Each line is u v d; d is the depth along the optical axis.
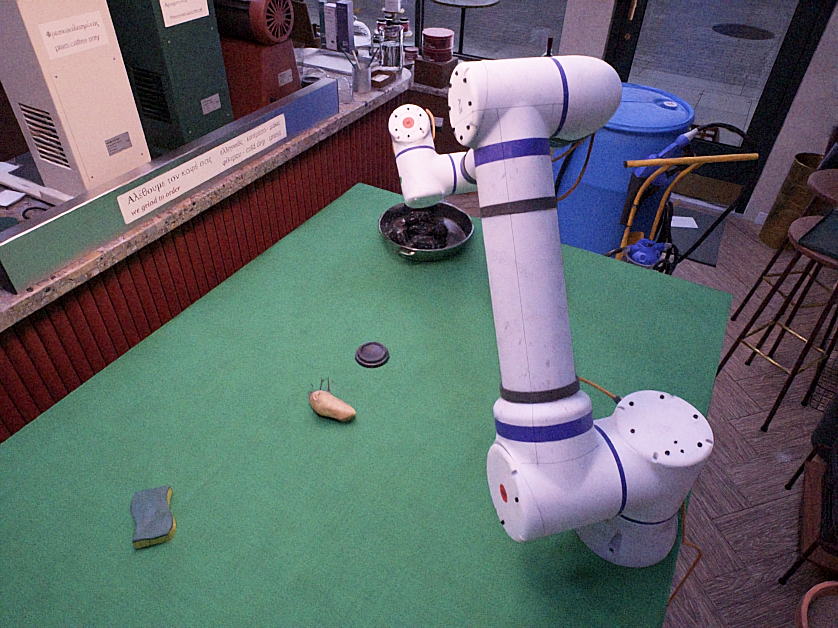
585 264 1.804
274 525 1.108
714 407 2.336
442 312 1.605
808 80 2.961
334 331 1.531
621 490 0.914
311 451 1.239
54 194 1.491
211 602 0.996
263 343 1.487
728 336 2.669
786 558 1.858
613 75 0.888
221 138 1.620
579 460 0.893
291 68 1.947
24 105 1.405
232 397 1.346
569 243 2.574
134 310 1.560
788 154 3.187
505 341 0.910
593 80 0.869
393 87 2.303
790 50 2.985
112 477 1.175
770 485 2.064
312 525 1.110
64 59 1.284
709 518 1.957
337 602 1.003
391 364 1.445
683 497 0.984
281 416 1.309
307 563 1.054
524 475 0.887
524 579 1.044
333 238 1.868
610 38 3.343
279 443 1.252
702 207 3.584
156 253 1.563
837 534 1.633
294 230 1.896
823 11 2.831
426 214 1.887
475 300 1.650
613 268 1.793
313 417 1.310
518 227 0.865
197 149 1.557
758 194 3.372
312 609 0.993
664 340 1.547
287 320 1.558
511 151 0.852
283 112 1.811
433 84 3.592
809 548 1.669
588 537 1.085
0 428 1.328
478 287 1.696
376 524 1.116
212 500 1.144
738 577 1.805
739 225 3.430
